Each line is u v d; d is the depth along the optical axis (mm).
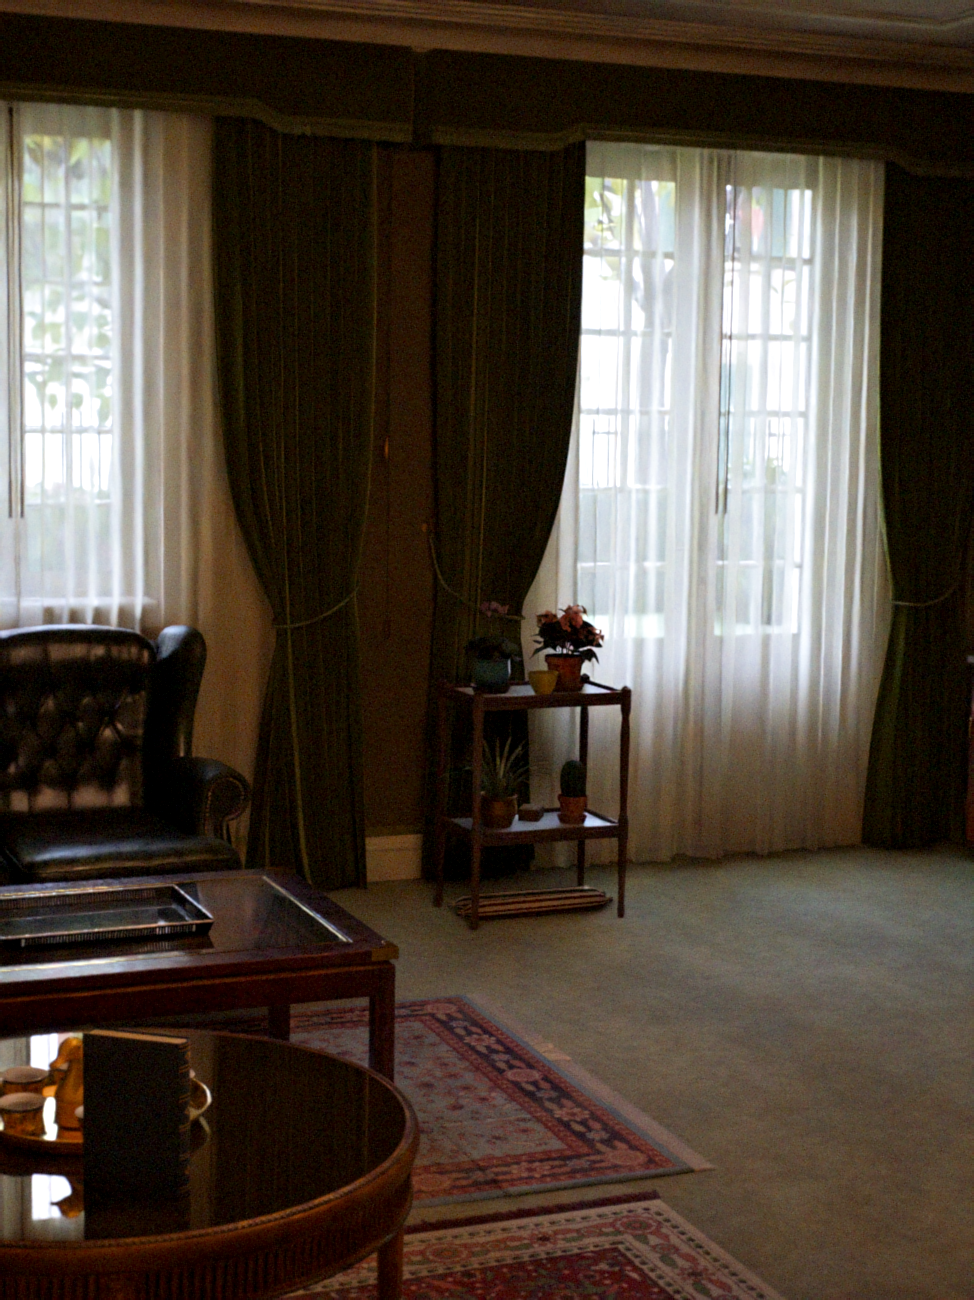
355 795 7153
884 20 6976
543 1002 5928
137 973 4451
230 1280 2576
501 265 7135
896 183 7687
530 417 7251
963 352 7893
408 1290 3979
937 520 7935
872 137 7556
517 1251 4170
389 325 7190
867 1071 5360
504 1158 4680
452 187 7030
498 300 7159
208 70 6627
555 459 7287
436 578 7360
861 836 7981
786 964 6373
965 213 7797
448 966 6288
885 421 7808
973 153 7723
